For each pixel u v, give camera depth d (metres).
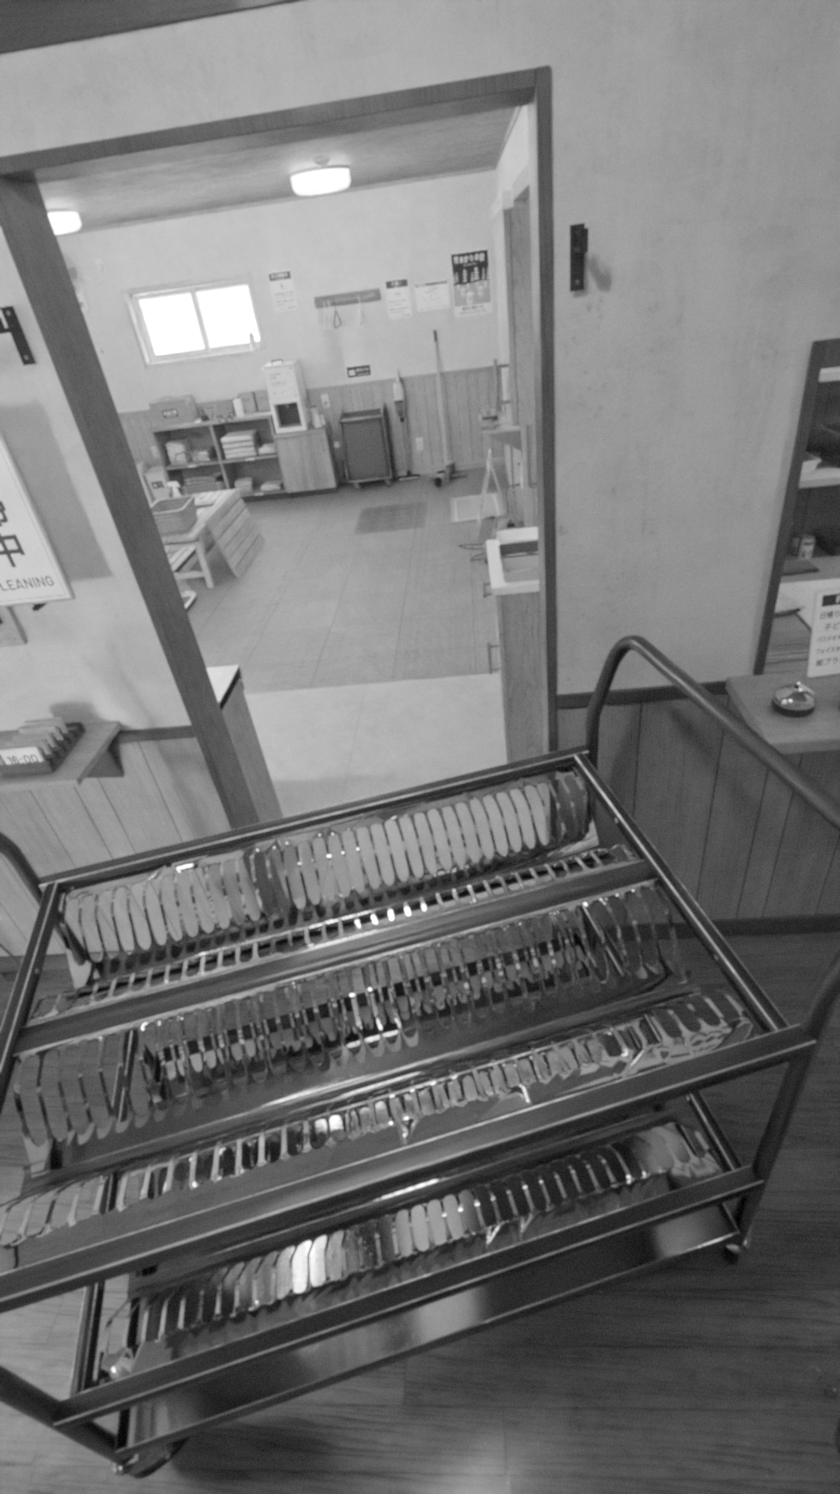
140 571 1.458
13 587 1.367
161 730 1.705
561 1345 1.362
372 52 0.995
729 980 1.037
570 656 1.559
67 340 1.249
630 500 1.354
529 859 1.418
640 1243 1.325
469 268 6.139
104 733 1.655
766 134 1.034
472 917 1.185
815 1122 1.640
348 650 4.000
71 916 2.142
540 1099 0.917
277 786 2.993
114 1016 1.104
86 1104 1.037
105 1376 1.068
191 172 4.098
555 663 1.557
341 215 5.950
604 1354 1.343
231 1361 1.050
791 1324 1.347
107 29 0.985
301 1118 1.363
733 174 1.062
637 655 1.553
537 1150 1.371
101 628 1.553
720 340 1.191
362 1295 1.114
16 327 1.194
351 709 3.452
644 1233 1.338
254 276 6.226
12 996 1.136
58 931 1.420
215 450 7.102
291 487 6.876
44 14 0.978
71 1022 1.105
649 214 1.094
